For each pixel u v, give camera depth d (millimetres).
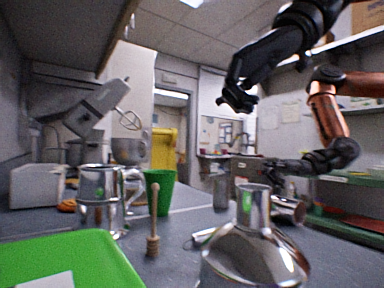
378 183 1195
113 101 962
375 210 1587
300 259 186
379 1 1367
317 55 1852
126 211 400
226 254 188
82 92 1058
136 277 139
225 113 4118
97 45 763
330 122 548
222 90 254
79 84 1031
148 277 248
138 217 452
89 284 130
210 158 3630
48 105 977
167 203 463
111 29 652
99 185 337
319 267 279
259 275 167
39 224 392
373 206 1599
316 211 1566
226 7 2203
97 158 935
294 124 2194
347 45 1648
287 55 257
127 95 1834
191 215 480
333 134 525
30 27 647
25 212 454
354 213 1655
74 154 1172
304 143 2095
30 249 169
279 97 2359
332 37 1778
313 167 489
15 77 761
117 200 353
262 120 2552
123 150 968
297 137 2161
